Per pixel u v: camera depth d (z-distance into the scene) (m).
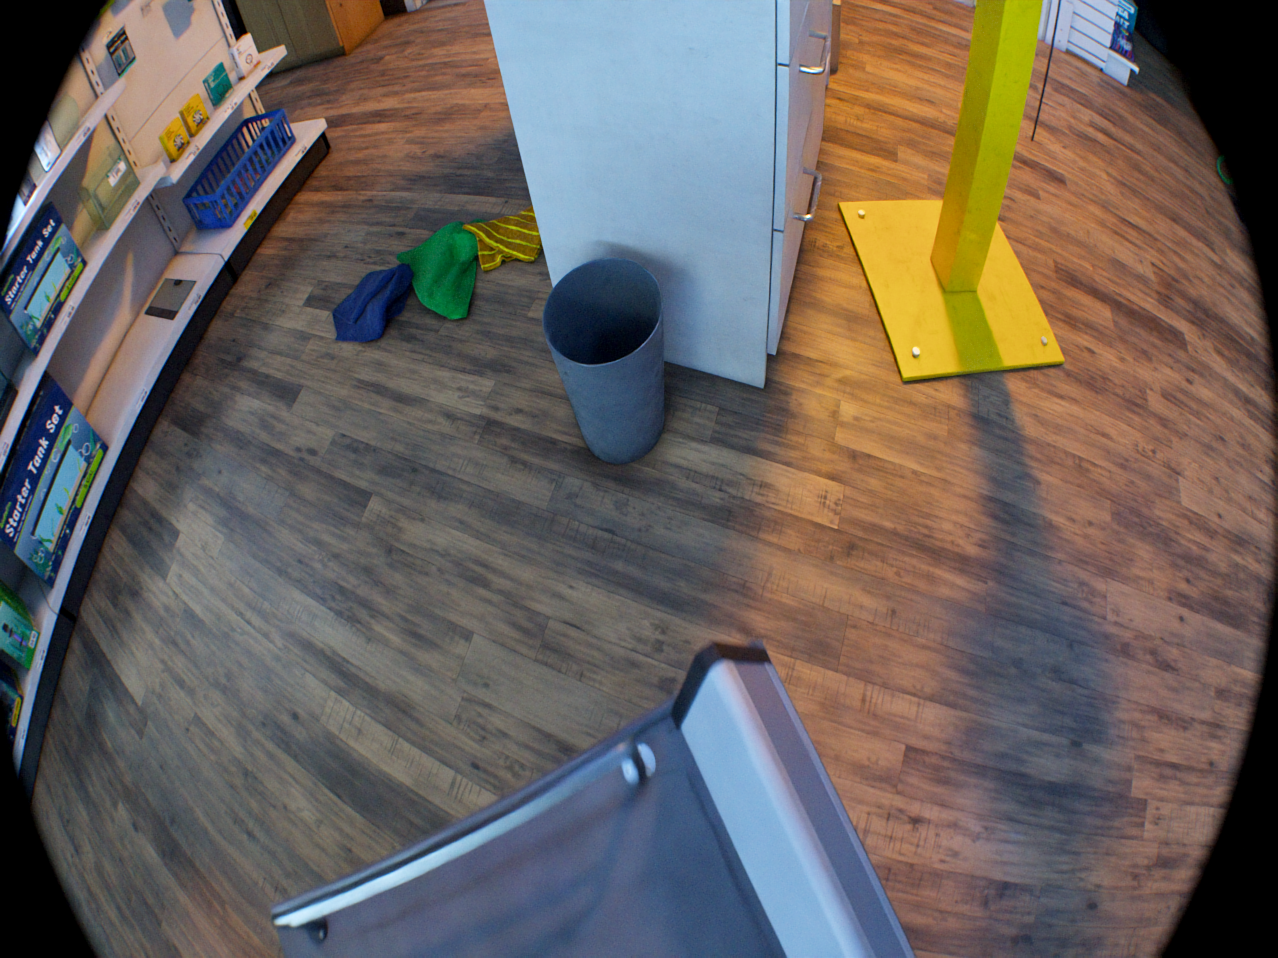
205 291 1.582
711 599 1.063
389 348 1.441
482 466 1.246
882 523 1.076
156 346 1.474
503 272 1.493
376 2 2.543
